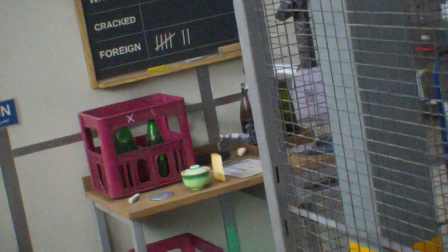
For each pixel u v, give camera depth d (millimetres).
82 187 5150
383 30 2886
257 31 3065
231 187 4784
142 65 5188
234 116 5421
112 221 5225
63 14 5032
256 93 3090
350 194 2790
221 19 5324
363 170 2943
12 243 5044
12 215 5031
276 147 3124
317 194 3220
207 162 5209
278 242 3190
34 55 4998
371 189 2929
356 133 2931
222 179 4852
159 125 5204
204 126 5364
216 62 5355
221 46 5338
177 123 5306
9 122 4977
